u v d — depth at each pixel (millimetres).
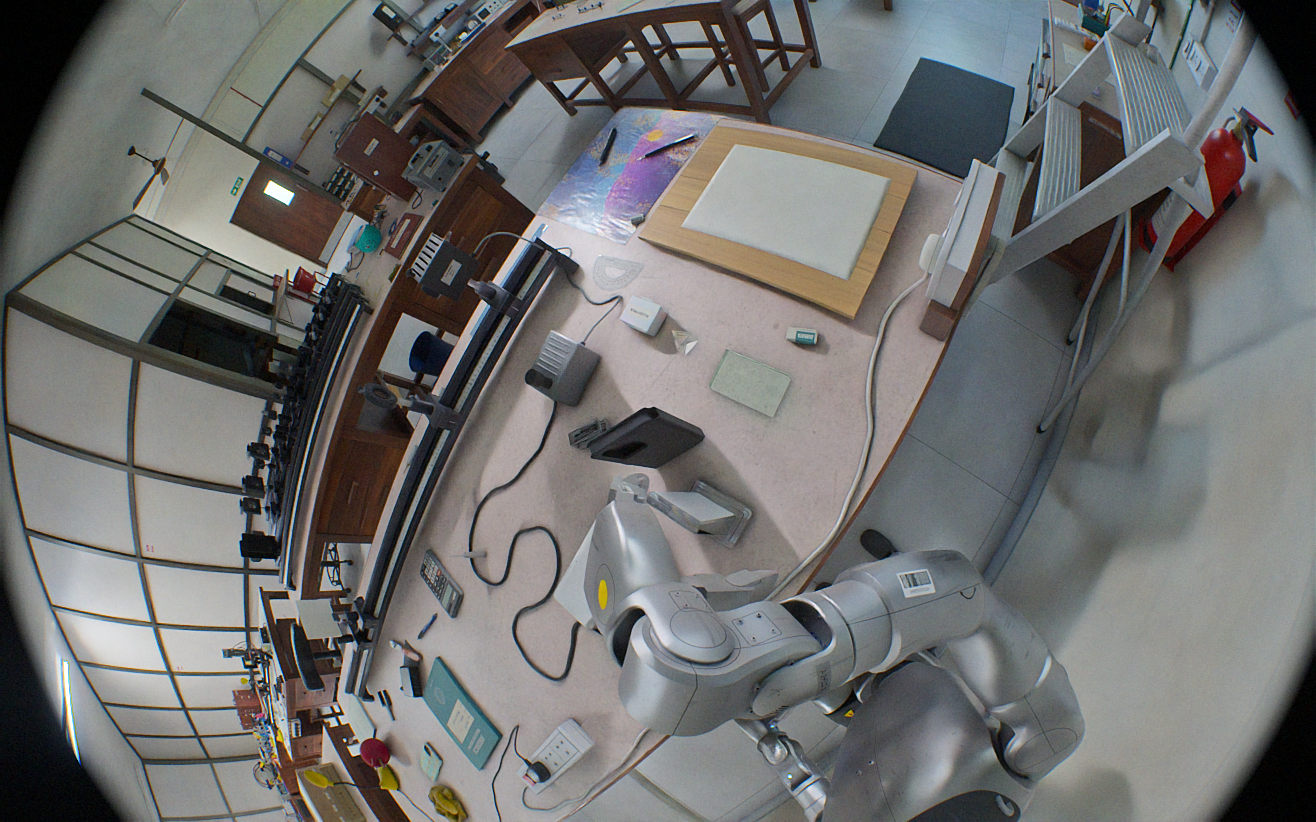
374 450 1379
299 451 1141
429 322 1377
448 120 2891
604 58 1852
